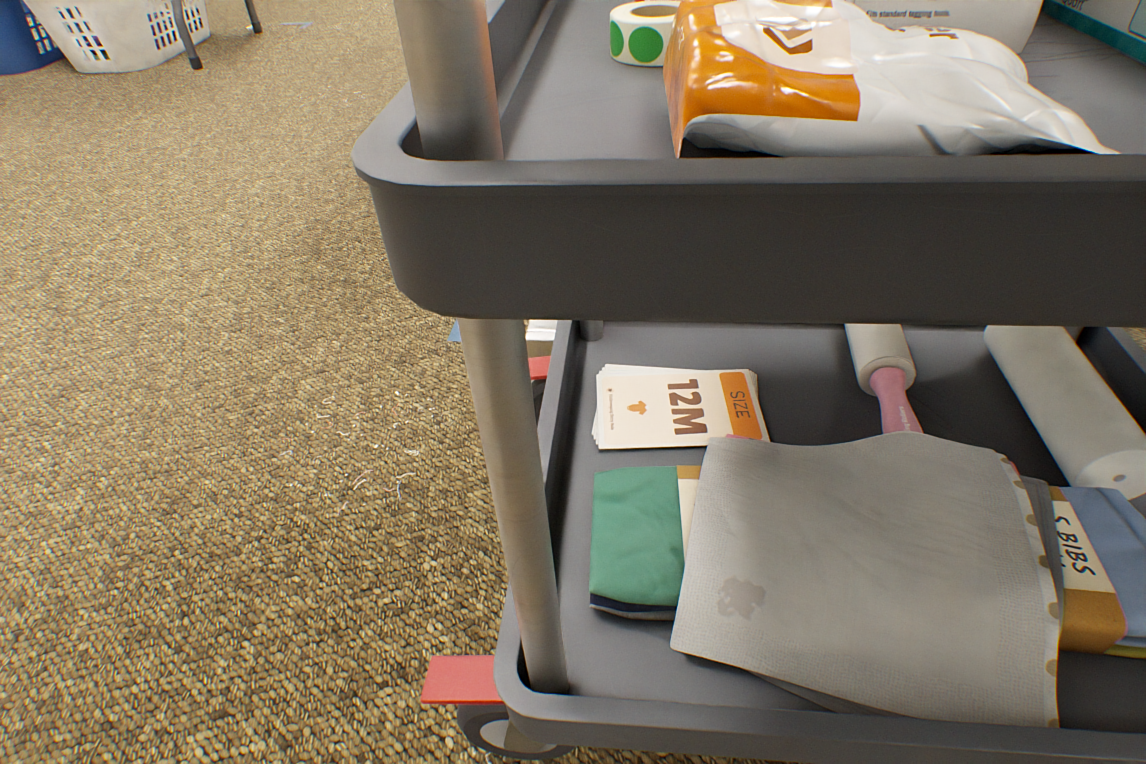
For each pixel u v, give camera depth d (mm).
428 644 623
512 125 310
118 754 562
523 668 446
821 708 427
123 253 1224
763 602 445
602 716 394
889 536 477
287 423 859
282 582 681
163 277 1152
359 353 964
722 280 196
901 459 531
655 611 471
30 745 570
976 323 200
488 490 760
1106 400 537
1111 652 441
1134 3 337
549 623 375
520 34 391
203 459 817
